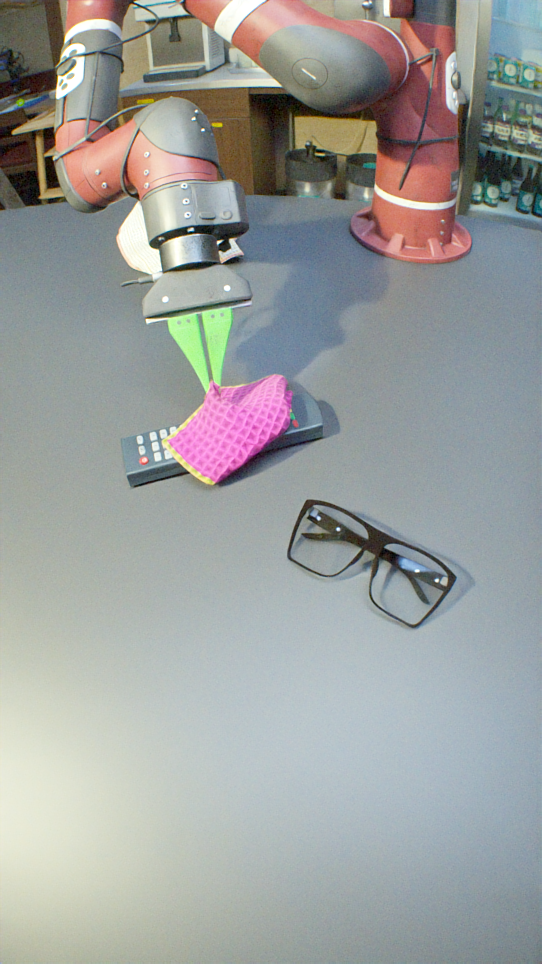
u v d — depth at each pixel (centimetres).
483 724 37.2
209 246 50.3
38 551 48.5
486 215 204.5
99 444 56.7
